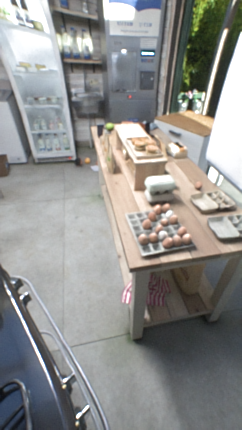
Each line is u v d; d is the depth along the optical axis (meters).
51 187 2.876
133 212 1.190
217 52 3.556
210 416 1.217
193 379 1.313
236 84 1.309
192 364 1.368
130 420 1.186
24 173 3.136
